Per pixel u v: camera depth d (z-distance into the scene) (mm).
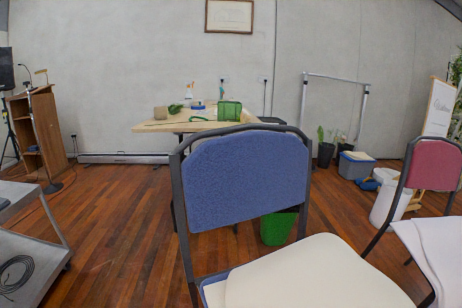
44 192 1373
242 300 308
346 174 1876
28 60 1675
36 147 1575
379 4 1626
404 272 735
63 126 2119
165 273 850
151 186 1689
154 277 818
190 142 384
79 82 1918
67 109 2035
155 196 1536
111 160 2088
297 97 2140
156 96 2085
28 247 651
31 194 521
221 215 428
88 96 2003
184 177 379
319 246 386
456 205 1224
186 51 1907
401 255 855
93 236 1016
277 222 961
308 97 2143
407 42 1813
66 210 1211
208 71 2012
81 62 1822
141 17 1700
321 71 2019
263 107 2205
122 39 1780
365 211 1336
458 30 1607
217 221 427
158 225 1201
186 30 1810
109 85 1981
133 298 686
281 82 2066
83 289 662
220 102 887
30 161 1632
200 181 391
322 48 1907
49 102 1542
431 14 1578
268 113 2236
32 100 1297
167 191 1623
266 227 1001
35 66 1731
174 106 1095
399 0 1564
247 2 1699
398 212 1002
